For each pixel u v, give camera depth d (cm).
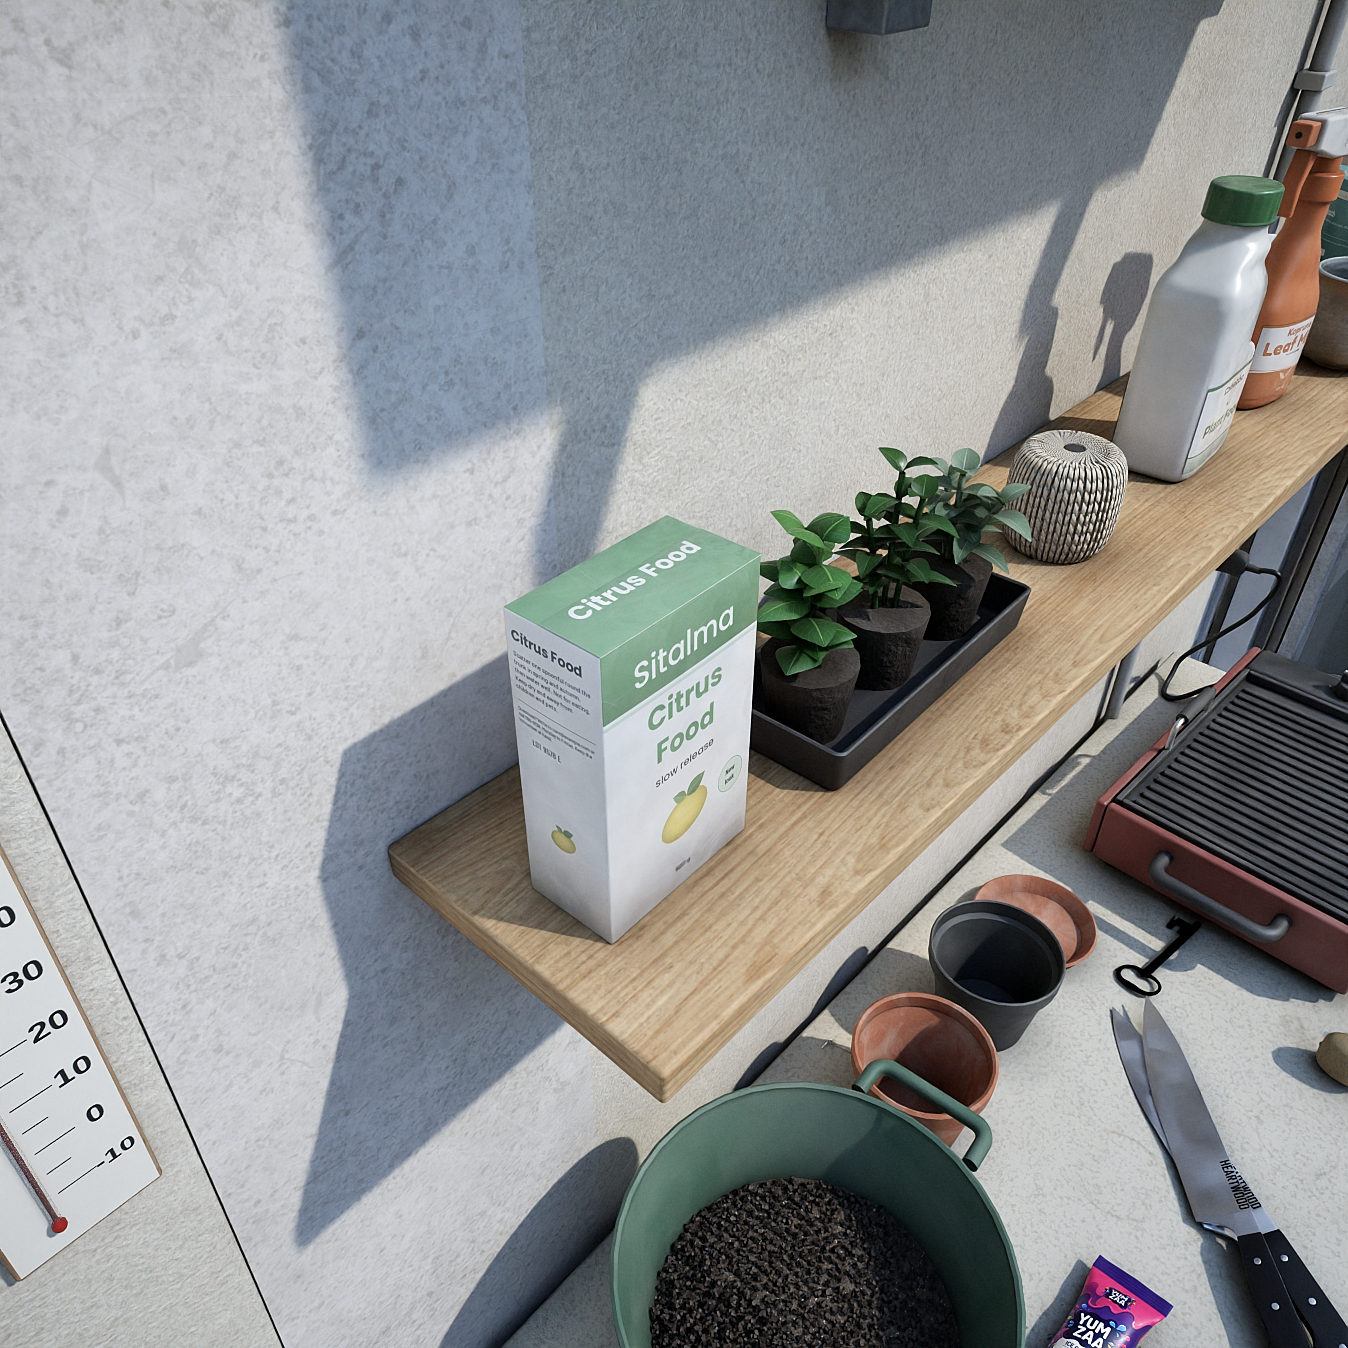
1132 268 95.2
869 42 57.7
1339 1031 110.8
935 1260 81.0
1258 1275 89.7
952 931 110.4
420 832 56.0
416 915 59.7
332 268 40.7
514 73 43.0
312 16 36.7
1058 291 86.4
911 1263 80.8
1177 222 98.2
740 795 54.3
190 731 44.4
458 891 52.9
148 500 39.2
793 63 54.2
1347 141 86.2
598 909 49.6
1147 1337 88.5
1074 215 83.0
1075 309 90.1
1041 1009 112.3
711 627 45.8
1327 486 244.6
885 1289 79.2
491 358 47.8
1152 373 82.6
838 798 58.1
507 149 44.1
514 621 43.4
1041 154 75.6
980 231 73.9
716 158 52.9
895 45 59.4
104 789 42.7
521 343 48.7
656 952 50.1
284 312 40.0
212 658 43.7
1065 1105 104.0
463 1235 78.4
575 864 49.0
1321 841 118.9
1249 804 122.9
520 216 45.9
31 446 35.7
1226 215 77.6
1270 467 88.3
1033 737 64.1
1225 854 115.9
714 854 54.8
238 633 44.1
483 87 42.3
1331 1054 104.8
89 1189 49.5
